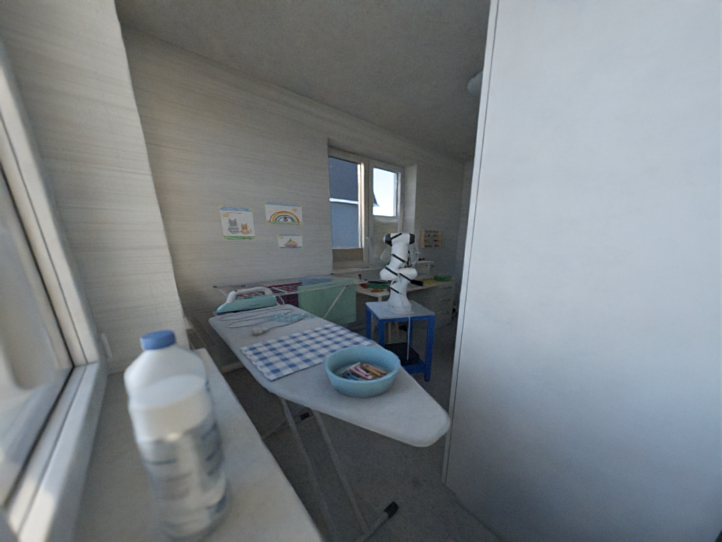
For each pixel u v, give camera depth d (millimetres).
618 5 462
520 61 583
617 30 468
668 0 422
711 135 415
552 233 598
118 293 590
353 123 2247
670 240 467
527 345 685
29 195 423
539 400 688
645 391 529
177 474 244
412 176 2967
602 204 525
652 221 479
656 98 449
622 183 499
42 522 224
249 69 1614
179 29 1305
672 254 468
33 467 278
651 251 487
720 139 409
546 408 678
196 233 1649
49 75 468
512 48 589
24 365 143
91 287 559
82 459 315
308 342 841
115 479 343
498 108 633
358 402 540
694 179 435
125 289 597
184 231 1605
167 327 666
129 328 616
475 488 902
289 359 722
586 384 603
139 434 233
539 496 736
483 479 869
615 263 527
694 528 513
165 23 1269
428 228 3283
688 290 462
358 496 1009
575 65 517
